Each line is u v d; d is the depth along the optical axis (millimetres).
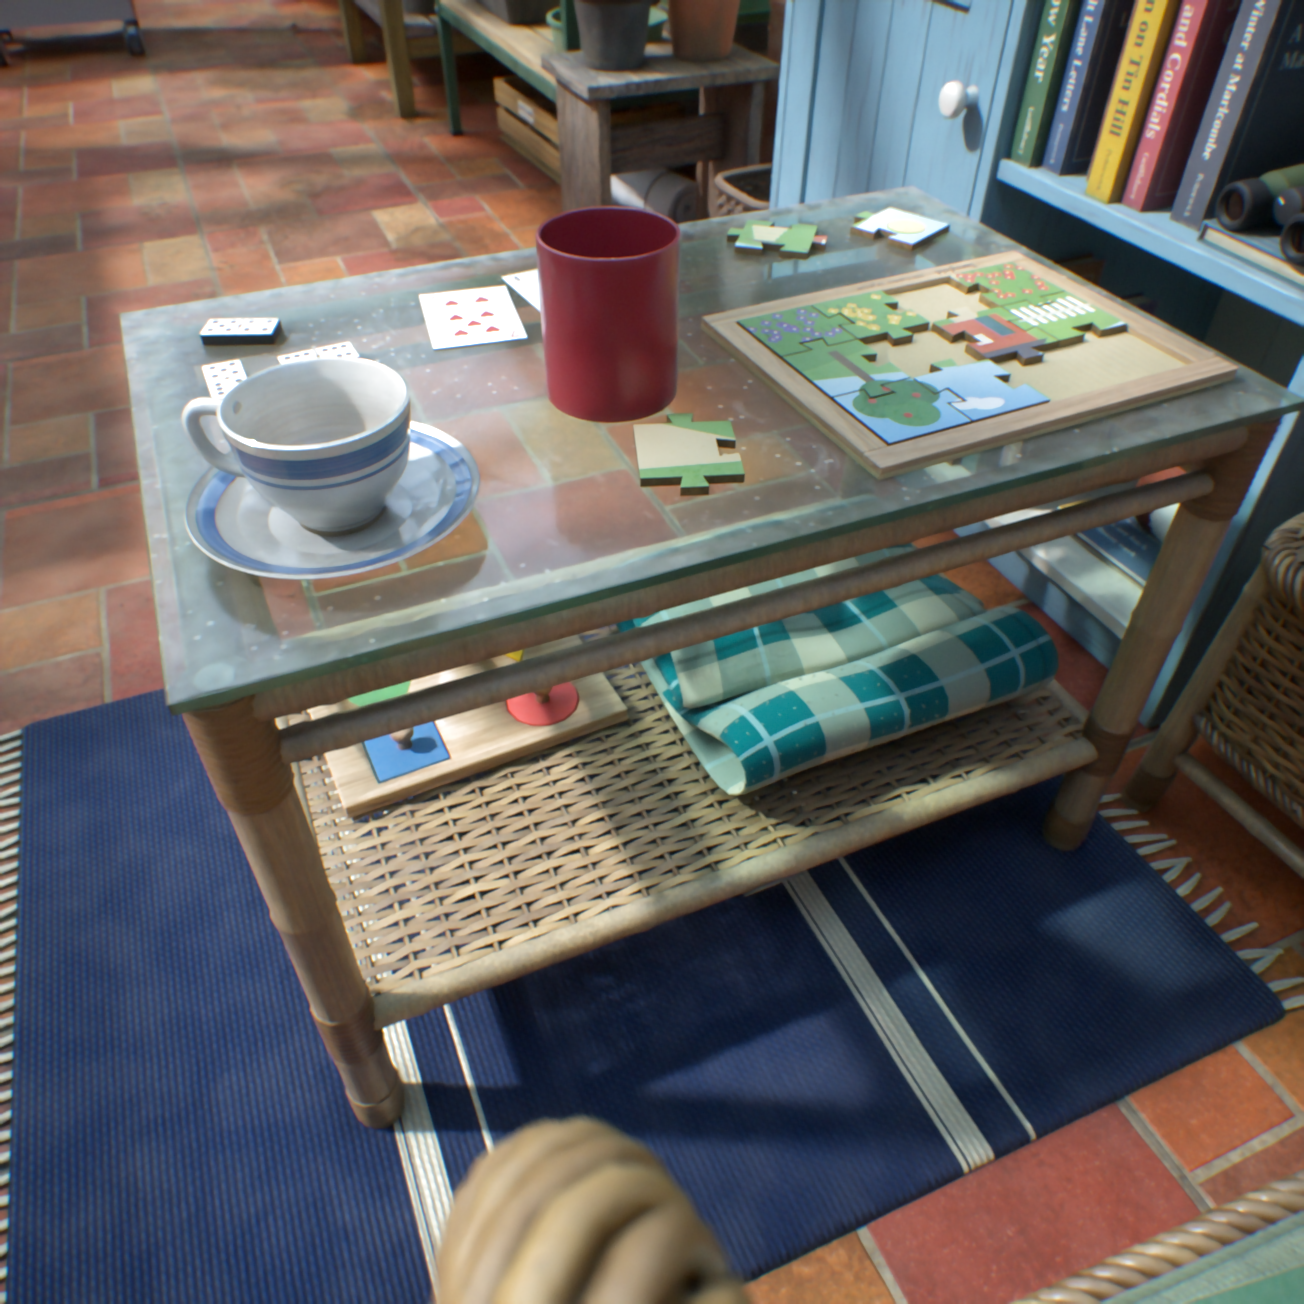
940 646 811
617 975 829
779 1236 686
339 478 471
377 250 1977
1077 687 1083
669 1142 732
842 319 686
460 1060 777
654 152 1691
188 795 969
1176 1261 349
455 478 535
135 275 1888
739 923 865
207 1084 764
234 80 2891
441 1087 762
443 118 2621
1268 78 807
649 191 2020
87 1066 775
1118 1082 763
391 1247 682
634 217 598
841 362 641
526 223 2078
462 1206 139
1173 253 871
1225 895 892
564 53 1640
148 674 1101
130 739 1024
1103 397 609
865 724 767
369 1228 691
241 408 498
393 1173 717
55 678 1097
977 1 987
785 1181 713
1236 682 817
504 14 2053
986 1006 810
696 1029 794
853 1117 746
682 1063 774
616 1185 124
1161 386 619
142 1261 677
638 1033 792
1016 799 962
